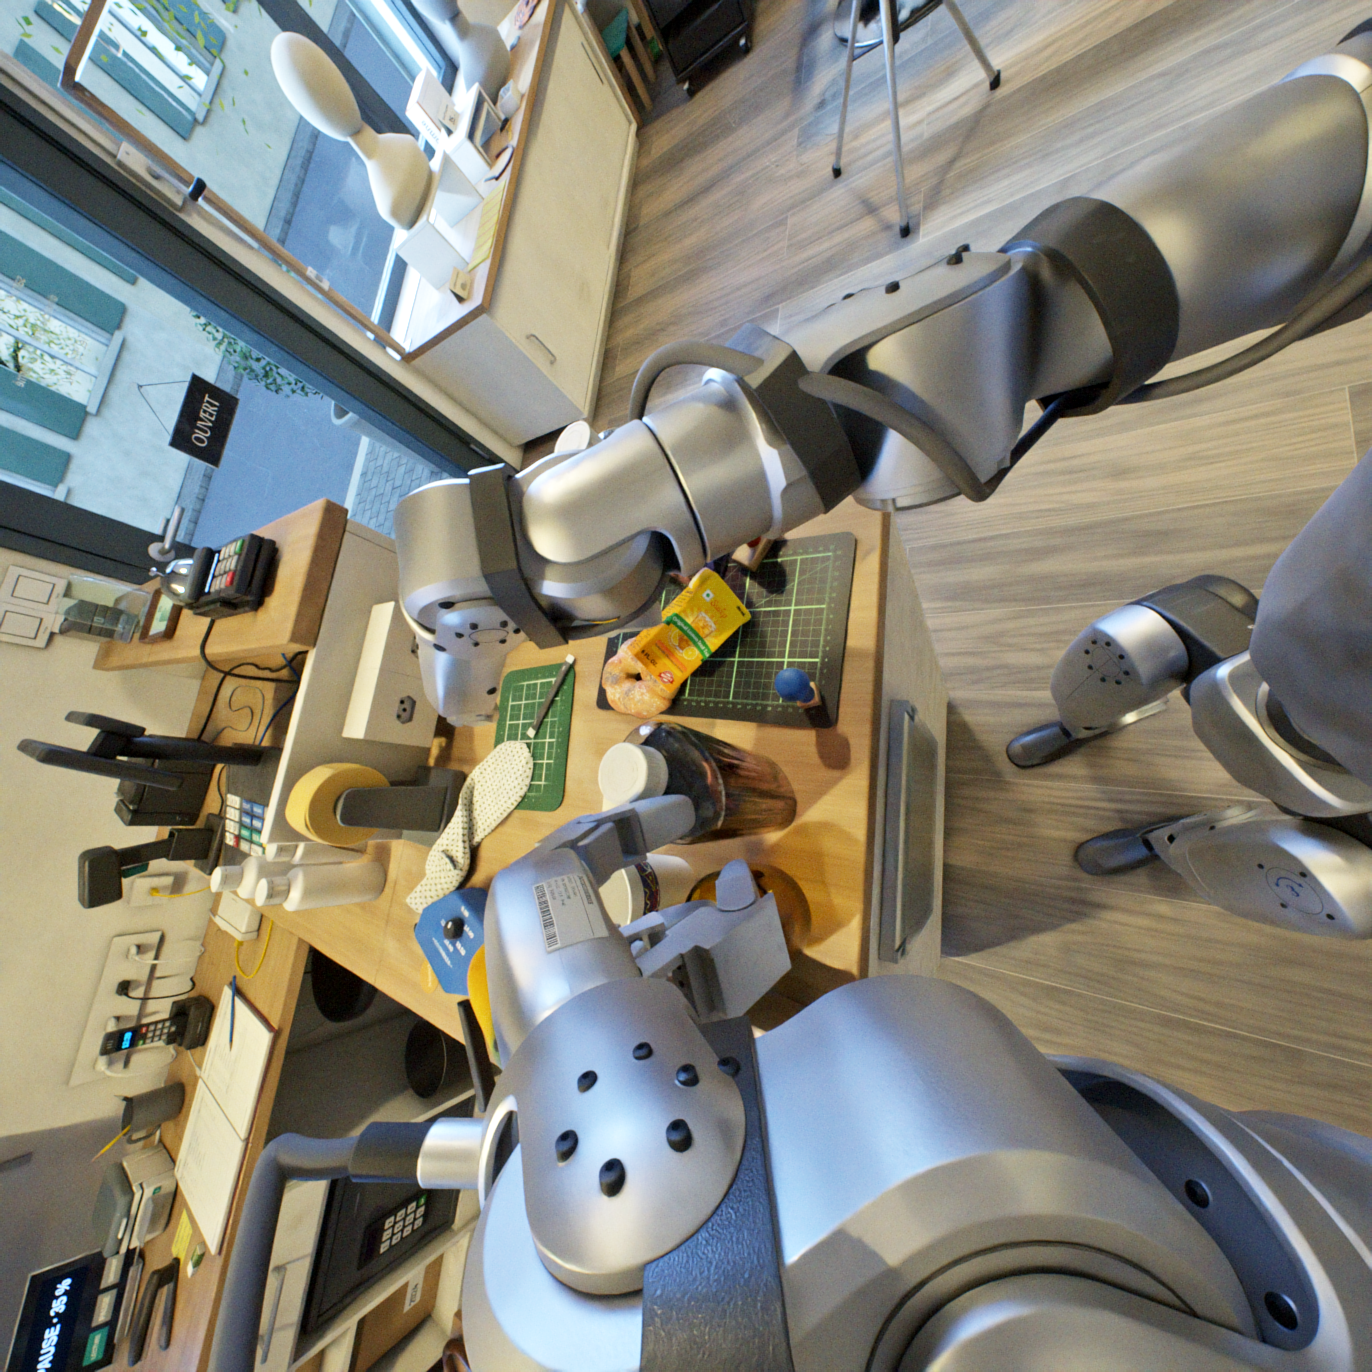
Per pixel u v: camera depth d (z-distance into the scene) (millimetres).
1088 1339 52
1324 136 132
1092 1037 925
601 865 205
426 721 653
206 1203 1059
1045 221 163
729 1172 69
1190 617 443
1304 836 400
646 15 2437
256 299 1512
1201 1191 77
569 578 172
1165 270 148
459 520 170
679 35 2117
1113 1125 93
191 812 1141
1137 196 148
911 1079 72
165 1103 1212
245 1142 1041
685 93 2281
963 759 1131
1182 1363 51
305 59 1336
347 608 620
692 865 452
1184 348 166
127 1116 1204
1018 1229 56
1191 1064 854
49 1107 1189
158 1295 1054
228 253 1444
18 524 1145
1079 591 1080
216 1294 999
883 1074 74
